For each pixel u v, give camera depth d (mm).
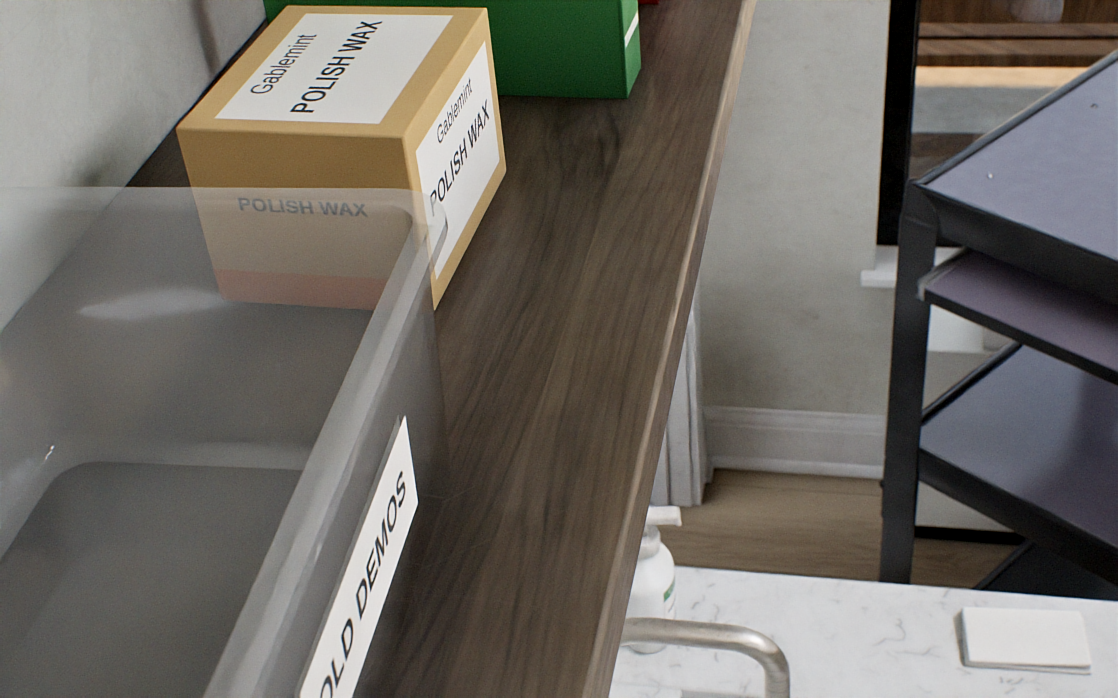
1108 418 1890
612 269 509
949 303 1643
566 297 498
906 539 1963
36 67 531
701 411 2720
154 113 620
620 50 601
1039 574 2318
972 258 1698
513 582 390
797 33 2329
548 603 383
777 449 2845
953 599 1358
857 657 1312
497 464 430
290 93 488
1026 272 1665
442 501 419
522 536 404
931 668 1294
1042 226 1577
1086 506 1764
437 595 389
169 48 631
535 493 418
